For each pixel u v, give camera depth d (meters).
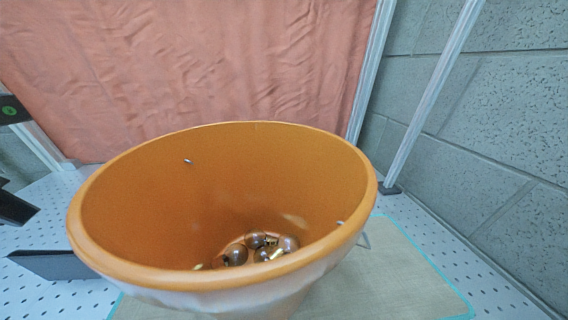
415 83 0.526
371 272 0.334
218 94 0.623
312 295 0.302
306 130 0.263
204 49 0.542
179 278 0.079
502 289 0.311
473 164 0.402
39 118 0.591
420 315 0.278
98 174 0.153
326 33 0.566
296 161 0.297
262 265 0.084
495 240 0.375
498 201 0.365
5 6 0.437
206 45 0.537
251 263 0.345
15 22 0.455
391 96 0.622
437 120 0.472
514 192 0.341
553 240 0.299
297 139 0.279
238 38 0.538
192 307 0.089
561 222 0.290
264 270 0.082
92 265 0.085
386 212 0.470
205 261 0.319
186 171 0.266
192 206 0.285
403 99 0.573
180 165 0.256
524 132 0.321
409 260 0.354
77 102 0.573
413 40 0.520
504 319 0.275
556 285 0.301
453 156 0.441
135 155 0.197
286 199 0.347
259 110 0.680
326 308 0.286
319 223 0.282
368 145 0.775
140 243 0.170
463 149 0.422
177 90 0.600
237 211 0.366
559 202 0.290
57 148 0.640
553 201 0.296
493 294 0.305
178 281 0.078
